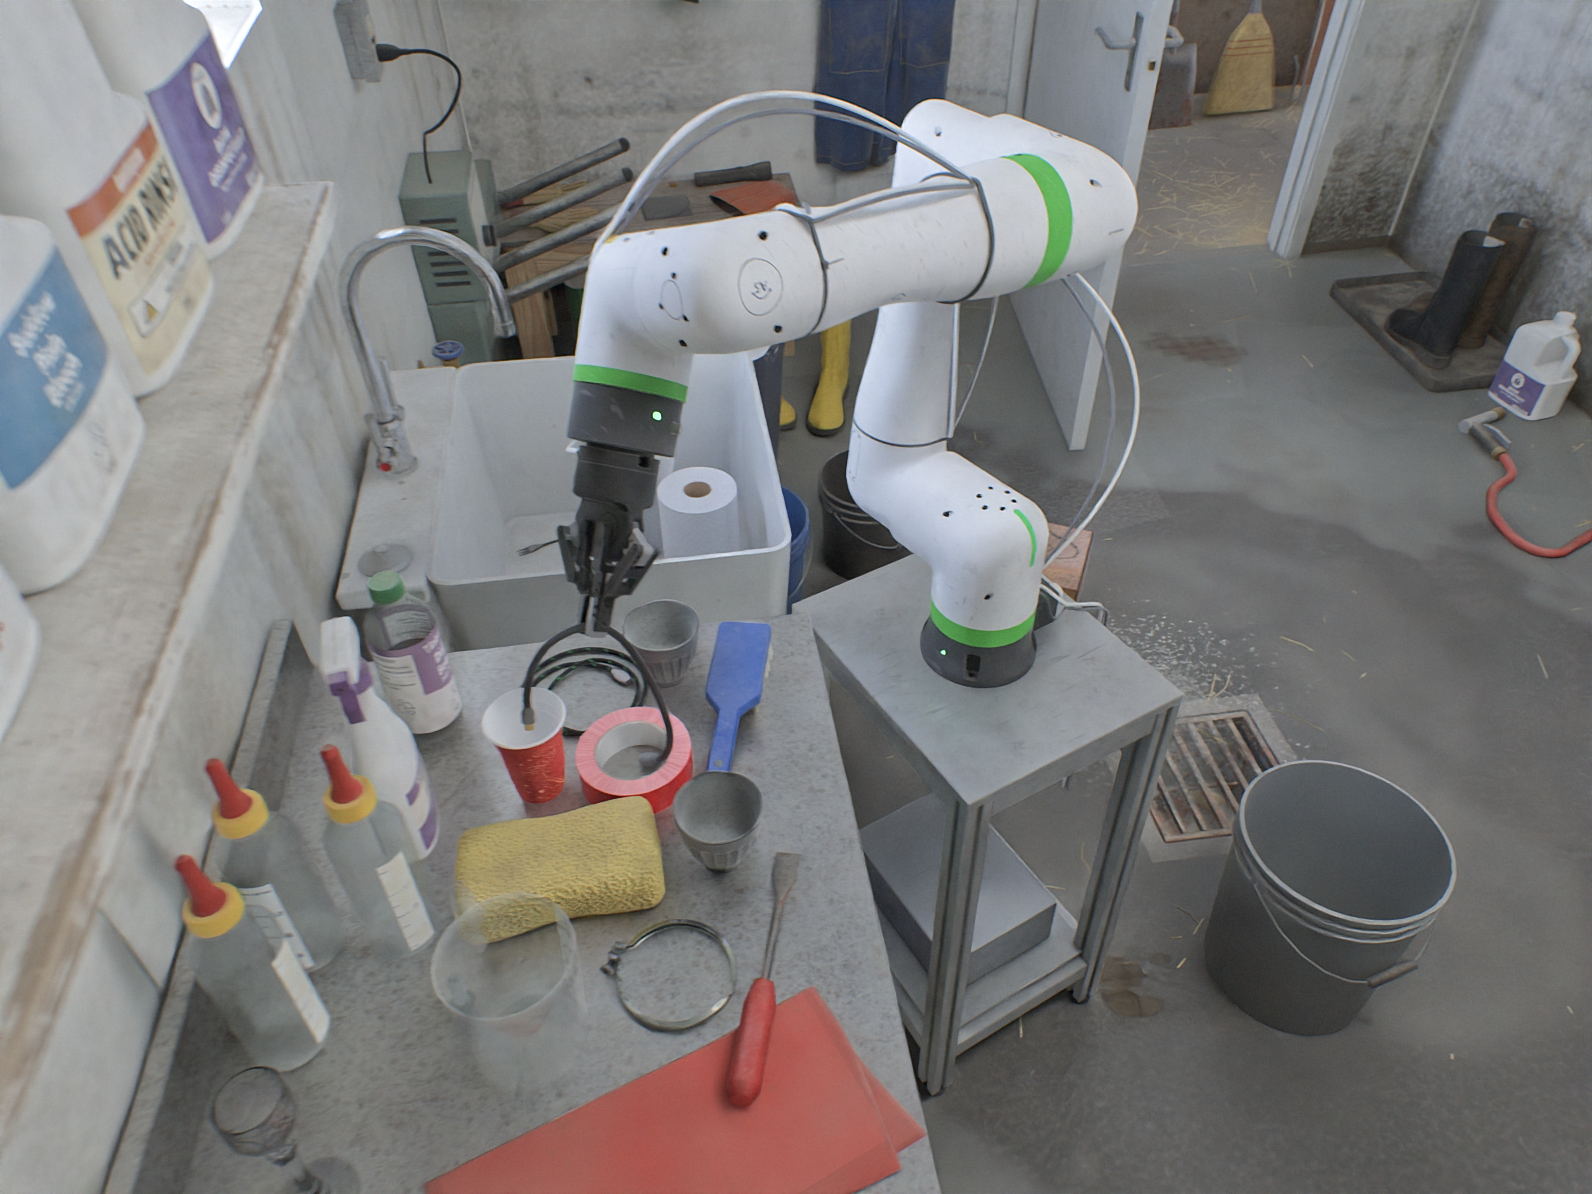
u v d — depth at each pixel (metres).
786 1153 0.939
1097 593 2.767
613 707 1.301
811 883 1.127
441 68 3.032
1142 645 2.635
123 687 0.534
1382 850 1.939
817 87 3.355
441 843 1.169
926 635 1.536
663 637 1.338
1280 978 1.865
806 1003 1.033
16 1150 0.785
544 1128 0.959
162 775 1.021
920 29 3.229
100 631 0.561
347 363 1.764
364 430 1.813
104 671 0.542
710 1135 0.951
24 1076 0.415
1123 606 2.732
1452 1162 1.813
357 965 1.072
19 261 0.566
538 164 3.427
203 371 0.735
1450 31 3.593
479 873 1.077
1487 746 2.410
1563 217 3.296
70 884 0.457
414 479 1.693
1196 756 2.534
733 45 3.291
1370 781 1.897
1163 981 2.027
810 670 1.340
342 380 1.725
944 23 3.252
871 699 1.504
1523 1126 1.854
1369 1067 1.918
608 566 1.057
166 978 0.993
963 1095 1.884
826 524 2.754
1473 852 2.220
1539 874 2.185
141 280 0.694
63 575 0.580
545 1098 0.979
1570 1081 1.907
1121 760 1.600
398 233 1.481
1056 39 3.168
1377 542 2.891
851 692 1.560
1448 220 3.734
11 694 0.517
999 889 1.873
